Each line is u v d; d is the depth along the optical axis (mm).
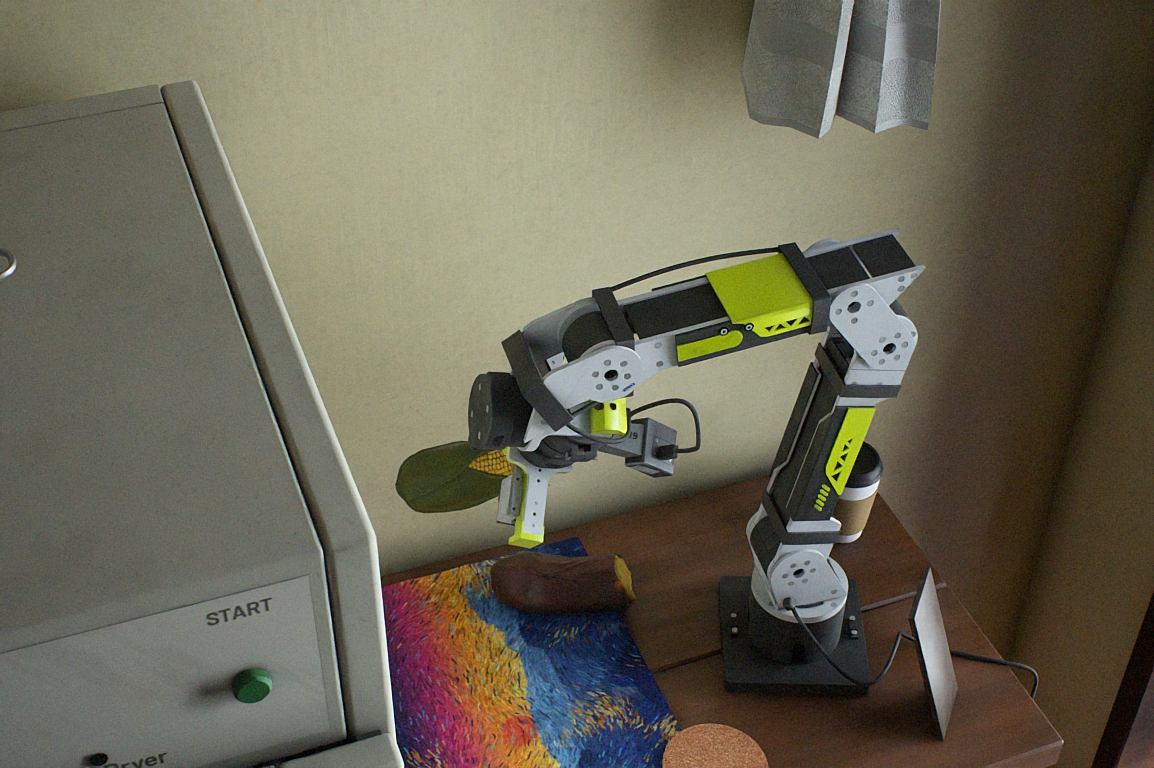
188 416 934
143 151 1155
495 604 1656
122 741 886
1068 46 1617
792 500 1470
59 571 839
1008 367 1891
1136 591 1957
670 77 1464
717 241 1606
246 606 858
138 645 846
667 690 1578
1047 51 1611
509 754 1512
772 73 1396
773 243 1635
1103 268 1845
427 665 1593
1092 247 1816
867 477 1663
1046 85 1638
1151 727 2038
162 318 1005
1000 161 1681
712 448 1790
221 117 1325
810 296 1307
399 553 1712
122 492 885
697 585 1685
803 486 1450
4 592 827
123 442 916
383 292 1495
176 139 1170
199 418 933
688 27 1438
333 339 1507
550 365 1452
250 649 879
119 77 1270
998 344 1859
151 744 896
